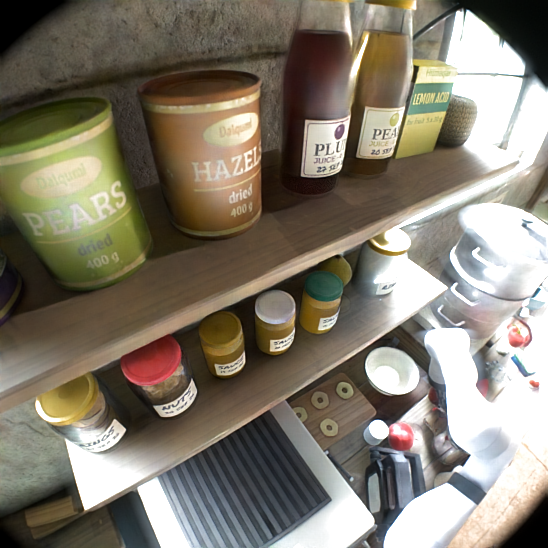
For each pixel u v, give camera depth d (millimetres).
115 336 225
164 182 269
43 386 210
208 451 615
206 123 218
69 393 381
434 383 867
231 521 530
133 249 259
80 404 372
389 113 315
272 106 404
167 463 447
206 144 230
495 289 768
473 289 815
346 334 603
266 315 493
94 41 254
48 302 248
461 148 459
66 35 236
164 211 337
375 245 573
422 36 448
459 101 415
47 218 200
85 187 199
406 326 1071
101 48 261
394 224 341
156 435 476
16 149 162
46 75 250
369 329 610
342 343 589
